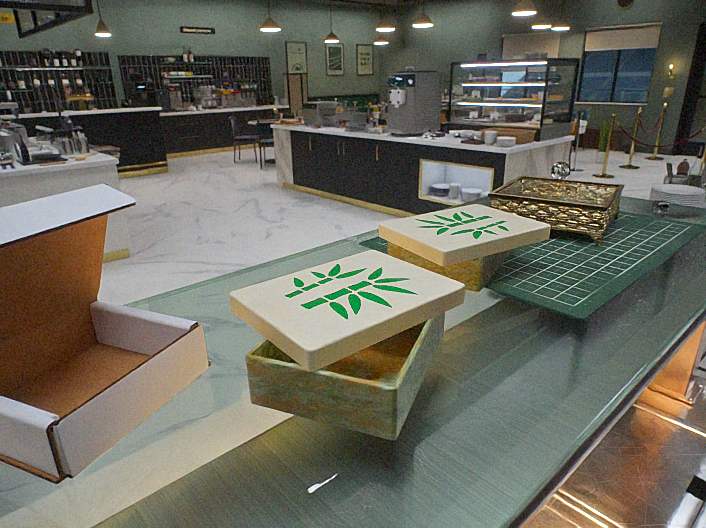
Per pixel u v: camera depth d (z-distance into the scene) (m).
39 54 8.522
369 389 0.343
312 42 12.204
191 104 10.326
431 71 5.092
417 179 5.074
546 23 8.855
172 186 7.334
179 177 8.001
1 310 0.381
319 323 0.387
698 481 0.875
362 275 0.478
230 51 10.836
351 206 5.996
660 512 0.706
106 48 9.194
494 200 0.826
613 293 0.574
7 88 8.344
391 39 13.344
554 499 0.740
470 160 4.527
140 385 0.369
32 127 6.986
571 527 0.725
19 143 4.349
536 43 10.477
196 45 10.303
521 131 4.623
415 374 0.387
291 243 4.701
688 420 0.896
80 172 3.949
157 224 5.412
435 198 5.003
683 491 0.740
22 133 5.169
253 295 0.439
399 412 0.350
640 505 0.718
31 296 0.402
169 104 9.962
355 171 5.768
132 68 9.580
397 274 0.479
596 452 0.820
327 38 11.390
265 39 11.328
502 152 4.236
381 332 0.393
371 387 0.342
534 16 10.319
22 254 0.372
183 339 0.408
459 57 11.916
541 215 0.760
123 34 9.326
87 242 0.428
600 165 8.285
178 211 5.930
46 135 5.467
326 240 4.767
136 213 5.879
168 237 4.956
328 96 12.882
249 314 0.419
